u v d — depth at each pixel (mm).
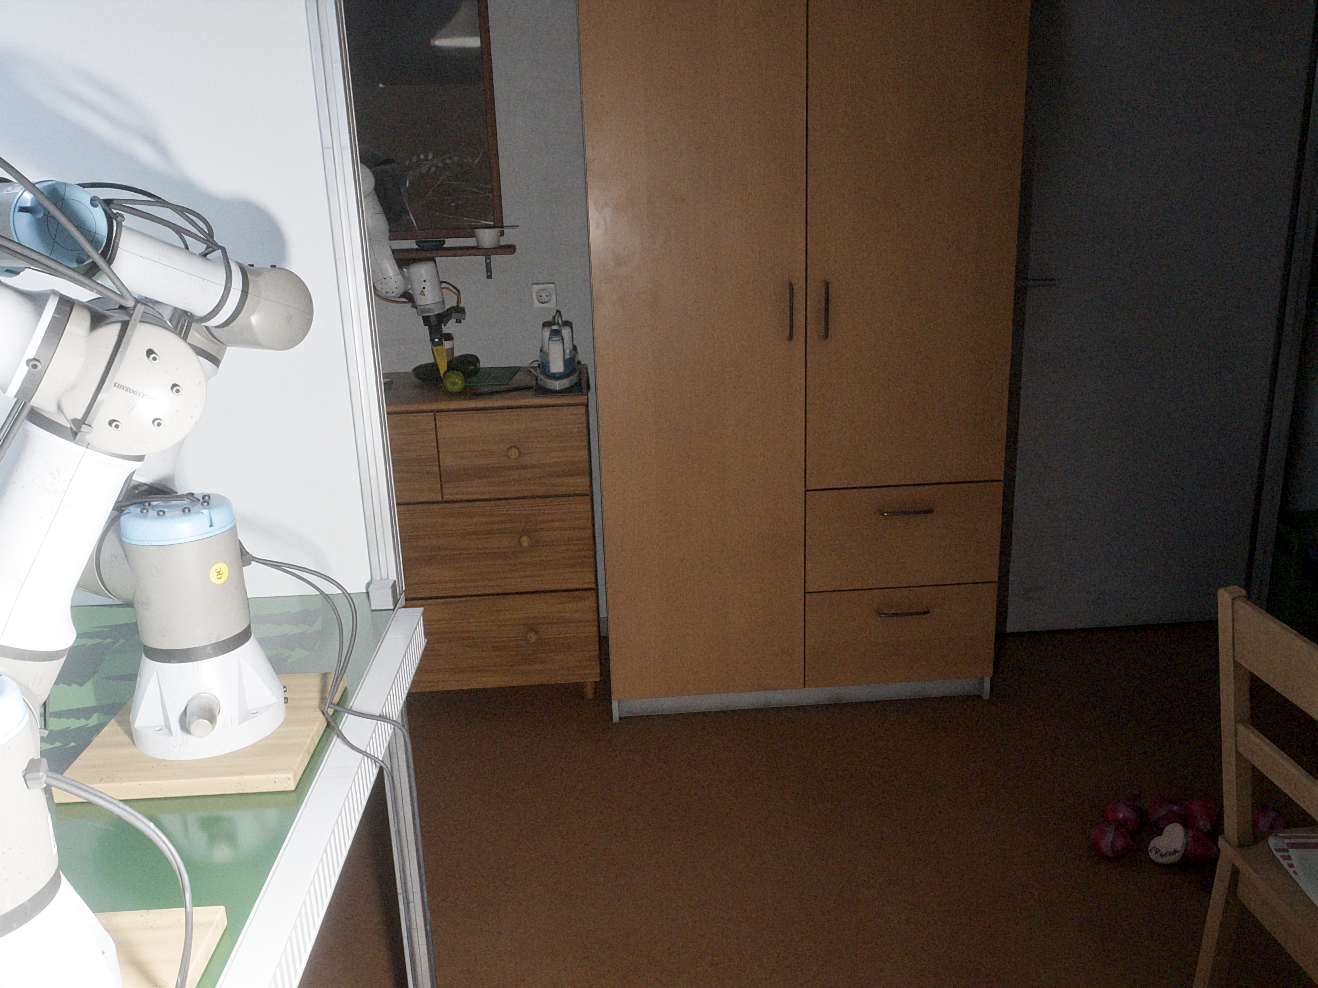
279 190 1203
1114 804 2308
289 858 823
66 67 1158
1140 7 2835
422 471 2759
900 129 2485
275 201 1206
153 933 717
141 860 822
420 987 1461
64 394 585
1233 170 2968
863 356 2625
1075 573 3270
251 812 880
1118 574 3280
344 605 1299
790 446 2675
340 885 2251
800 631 2815
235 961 717
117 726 993
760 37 2410
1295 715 2790
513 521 2812
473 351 3144
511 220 3050
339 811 883
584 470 2787
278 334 995
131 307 593
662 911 2138
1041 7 2818
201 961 699
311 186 1203
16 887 598
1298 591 3304
